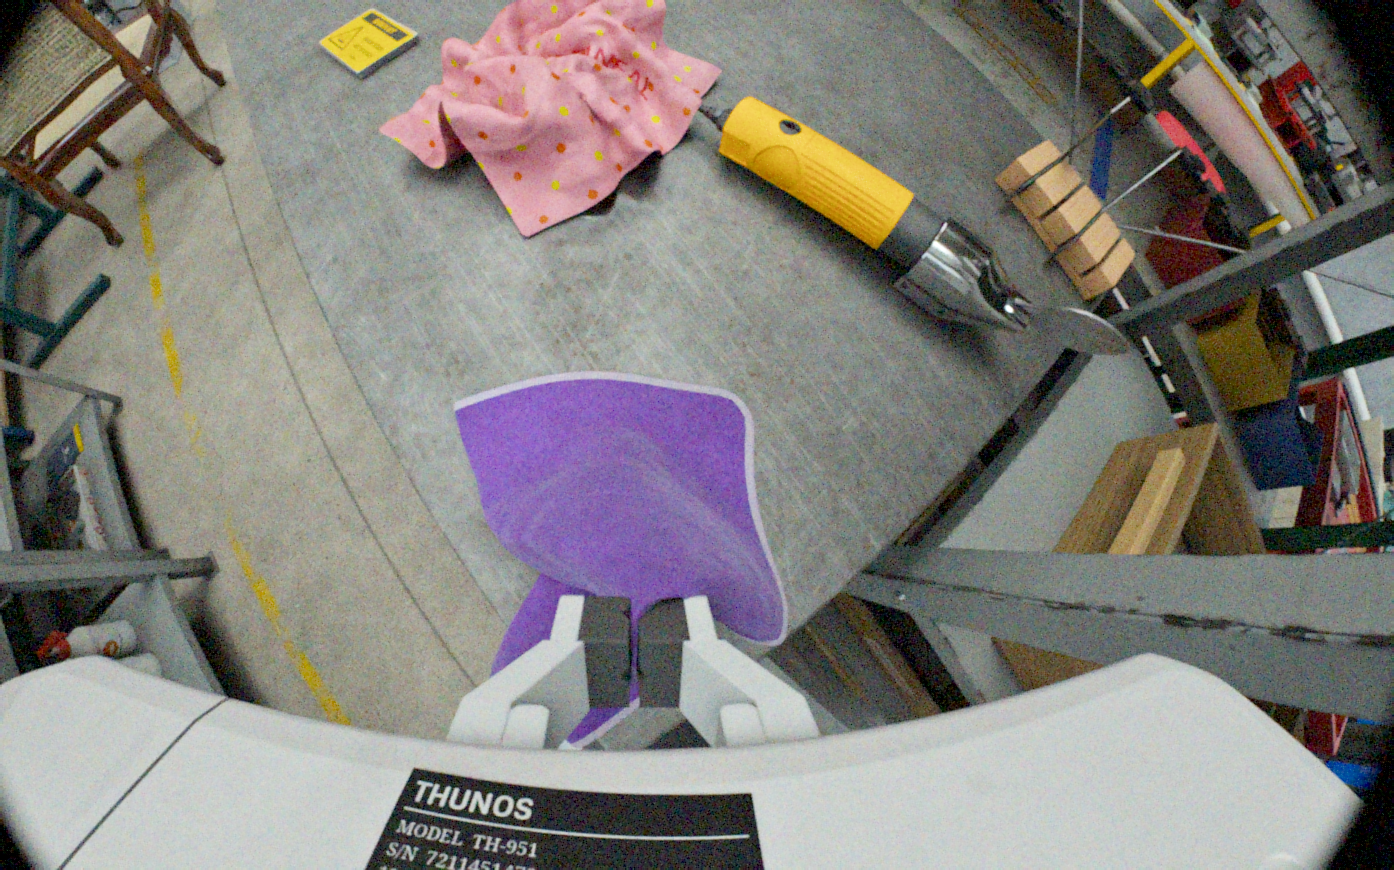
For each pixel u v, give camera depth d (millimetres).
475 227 239
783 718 60
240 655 863
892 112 297
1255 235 1365
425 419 218
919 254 228
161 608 684
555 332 234
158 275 985
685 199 257
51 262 913
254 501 939
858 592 372
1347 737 727
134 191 1011
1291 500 829
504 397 222
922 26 333
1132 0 1327
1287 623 68
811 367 248
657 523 126
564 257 242
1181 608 106
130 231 988
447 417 220
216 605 875
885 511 239
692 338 242
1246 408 346
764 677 69
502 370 227
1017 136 318
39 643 527
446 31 265
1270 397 293
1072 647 160
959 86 319
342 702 889
